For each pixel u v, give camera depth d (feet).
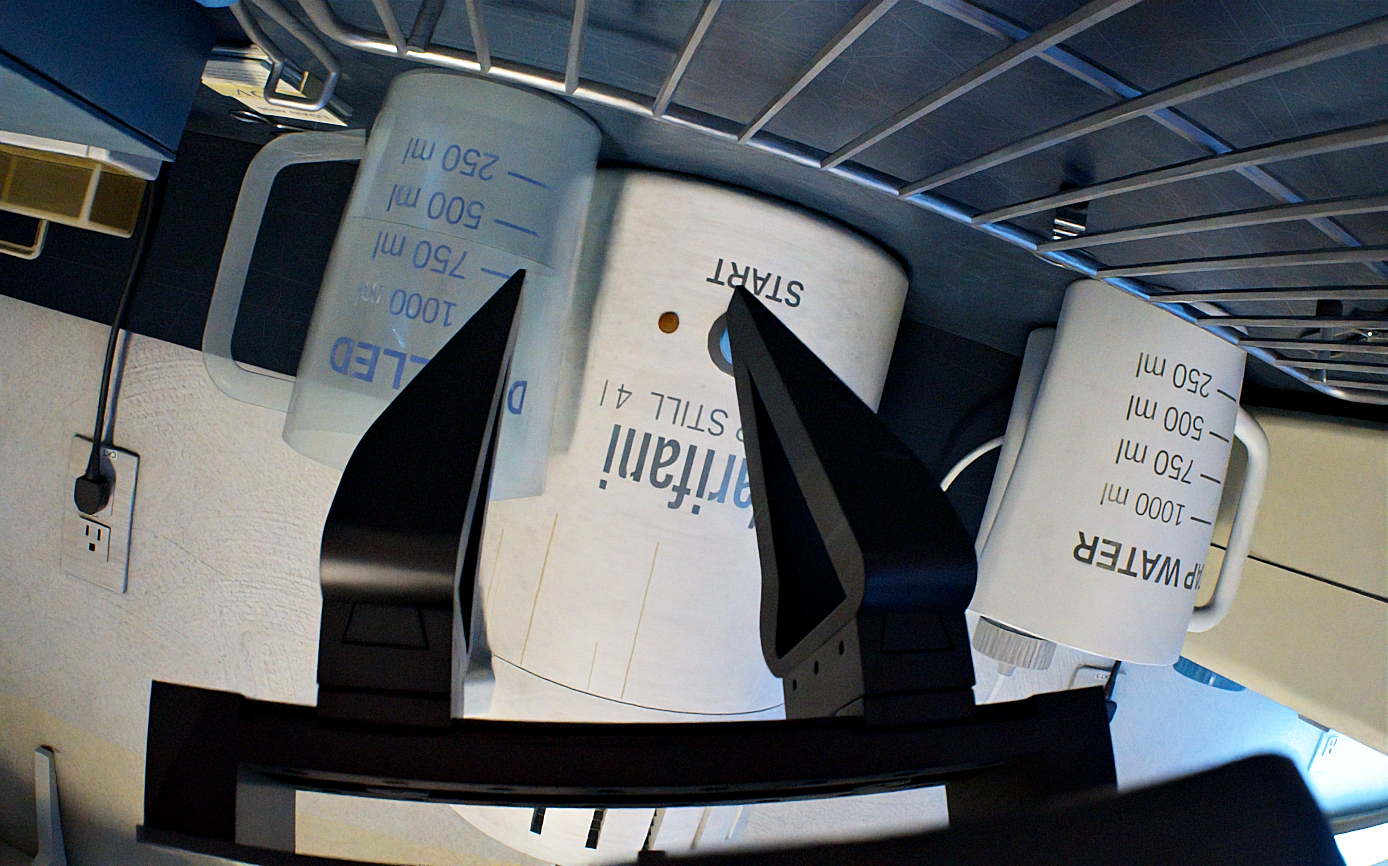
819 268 1.244
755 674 1.323
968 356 2.149
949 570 0.411
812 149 0.682
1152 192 0.720
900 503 0.434
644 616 1.234
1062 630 1.039
